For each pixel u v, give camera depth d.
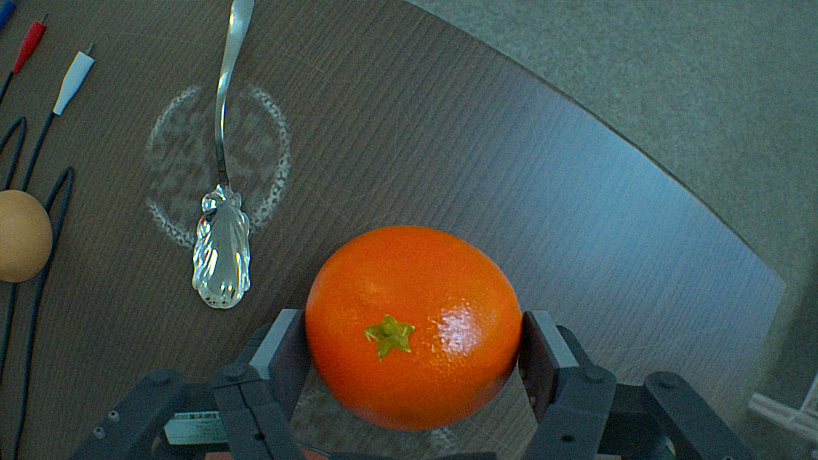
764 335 0.173
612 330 0.174
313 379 0.174
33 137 0.177
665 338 0.173
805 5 0.876
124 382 0.175
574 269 0.174
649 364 0.173
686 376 0.173
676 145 0.873
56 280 0.176
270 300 0.175
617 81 0.876
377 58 0.176
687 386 0.088
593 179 0.175
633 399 0.094
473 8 0.881
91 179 0.176
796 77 0.873
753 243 0.868
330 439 0.174
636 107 0.875
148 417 0.077
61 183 0.174
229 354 0.175
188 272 0.175
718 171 0.872
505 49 0.879
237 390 0.092
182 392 0.091
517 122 0.175
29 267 0.146
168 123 0.176
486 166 0.175
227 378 0.095
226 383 0.094
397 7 0.176
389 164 0.175
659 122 0.874
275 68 0.176
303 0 0.177
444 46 0.176
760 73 0.874
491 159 0.175
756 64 0.874
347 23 0.176
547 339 0.118
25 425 0.175
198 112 0.176
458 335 0.113
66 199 0.173
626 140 0.175
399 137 0.175
